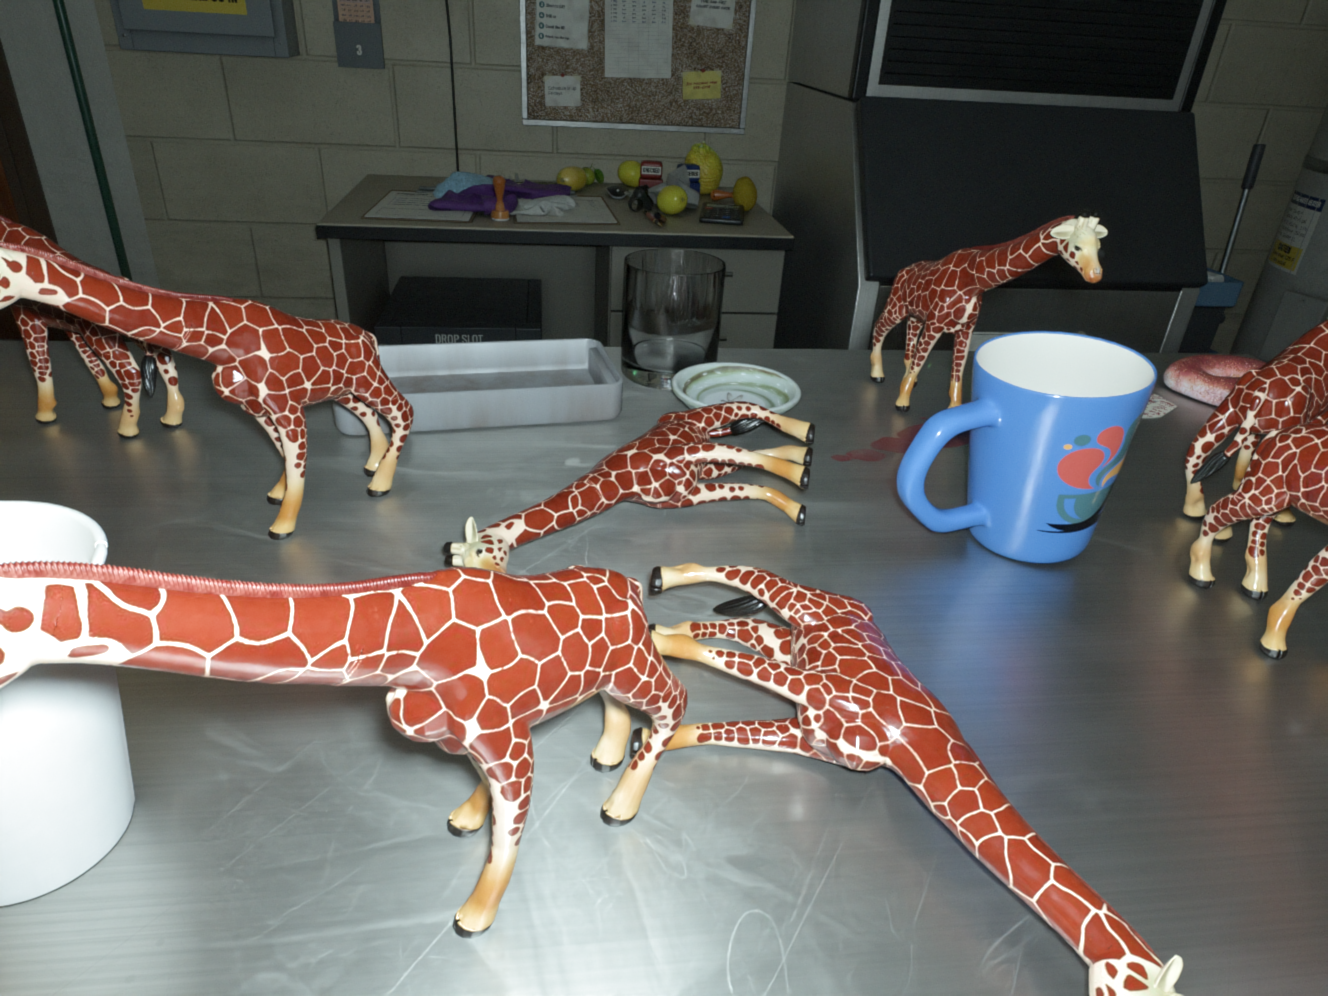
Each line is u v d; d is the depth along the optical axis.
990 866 0.289
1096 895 0.274
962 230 1.753
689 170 2.159
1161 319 1.873
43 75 2.086
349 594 0.213
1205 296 1.886
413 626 0.222
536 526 0.454
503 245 2.350
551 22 2.144
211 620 0.185
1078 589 0.473
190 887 0.289
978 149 1.774
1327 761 0.369
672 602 0.443
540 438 0.601
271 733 0.350
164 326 0.395
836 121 1.876
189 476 0.529
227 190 2.257
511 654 0.241
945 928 0.291
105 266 2.313
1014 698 0.393
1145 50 1.800
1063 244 0.517
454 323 2.024
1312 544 0.530
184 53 2.098
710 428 0.544
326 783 0.330
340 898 0.288
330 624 0.205
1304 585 0.419
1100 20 1.762
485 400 0.597
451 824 0.310
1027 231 1.771
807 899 0.297
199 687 0.371
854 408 0.678
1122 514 0.550
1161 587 0.479
